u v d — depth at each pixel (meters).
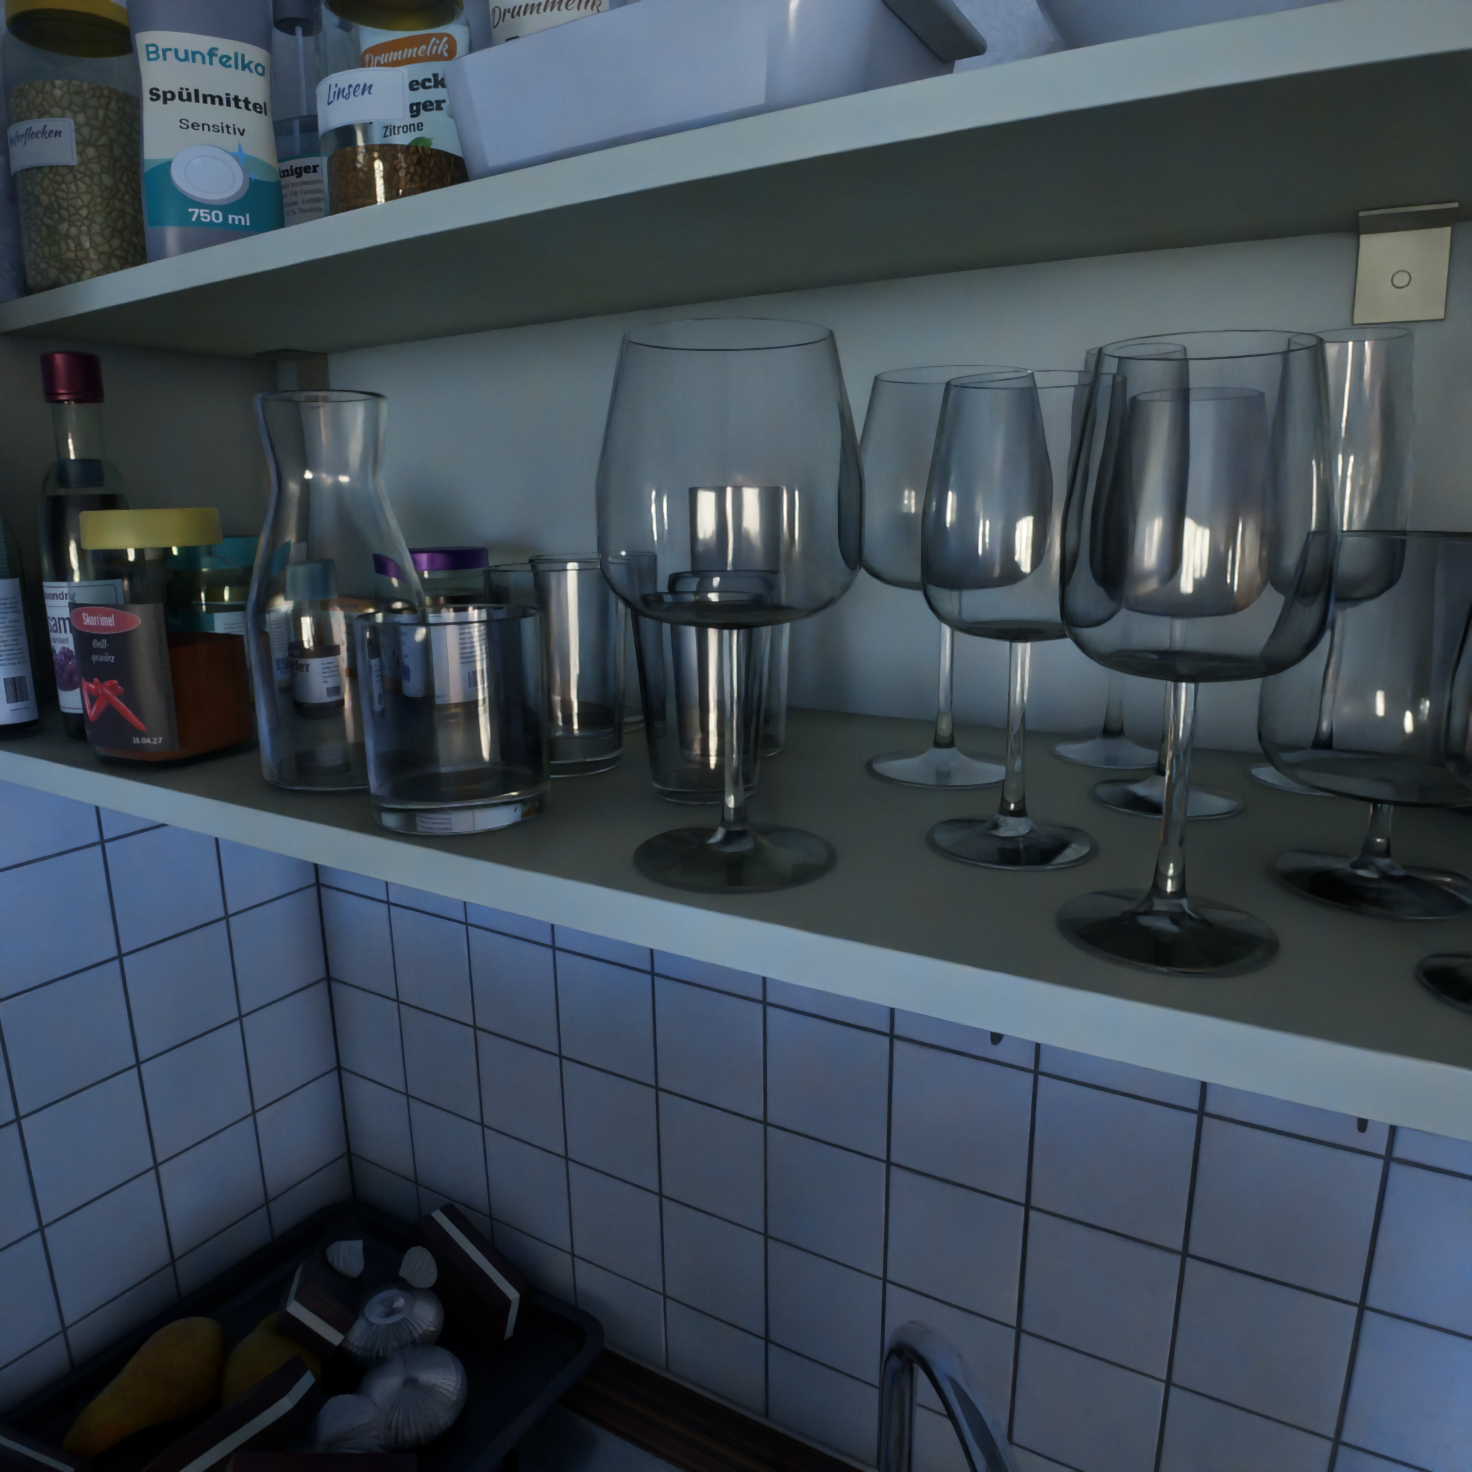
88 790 0.568
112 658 0.547
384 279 0.595
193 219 0.624
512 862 0.412
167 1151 0.907
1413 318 0.490
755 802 0.489
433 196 0.492
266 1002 0.984
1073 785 0.509
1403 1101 0.259
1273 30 0.310
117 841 0.846
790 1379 0.828
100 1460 0.772
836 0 0.390
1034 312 0.583
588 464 0.760
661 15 0.415
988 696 0.639
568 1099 0.897
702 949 0.366
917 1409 0.768
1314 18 0.304
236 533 0.899
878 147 0.383
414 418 0.840
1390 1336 0.583
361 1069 1.044
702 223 0.489
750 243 0.529
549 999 0.885
